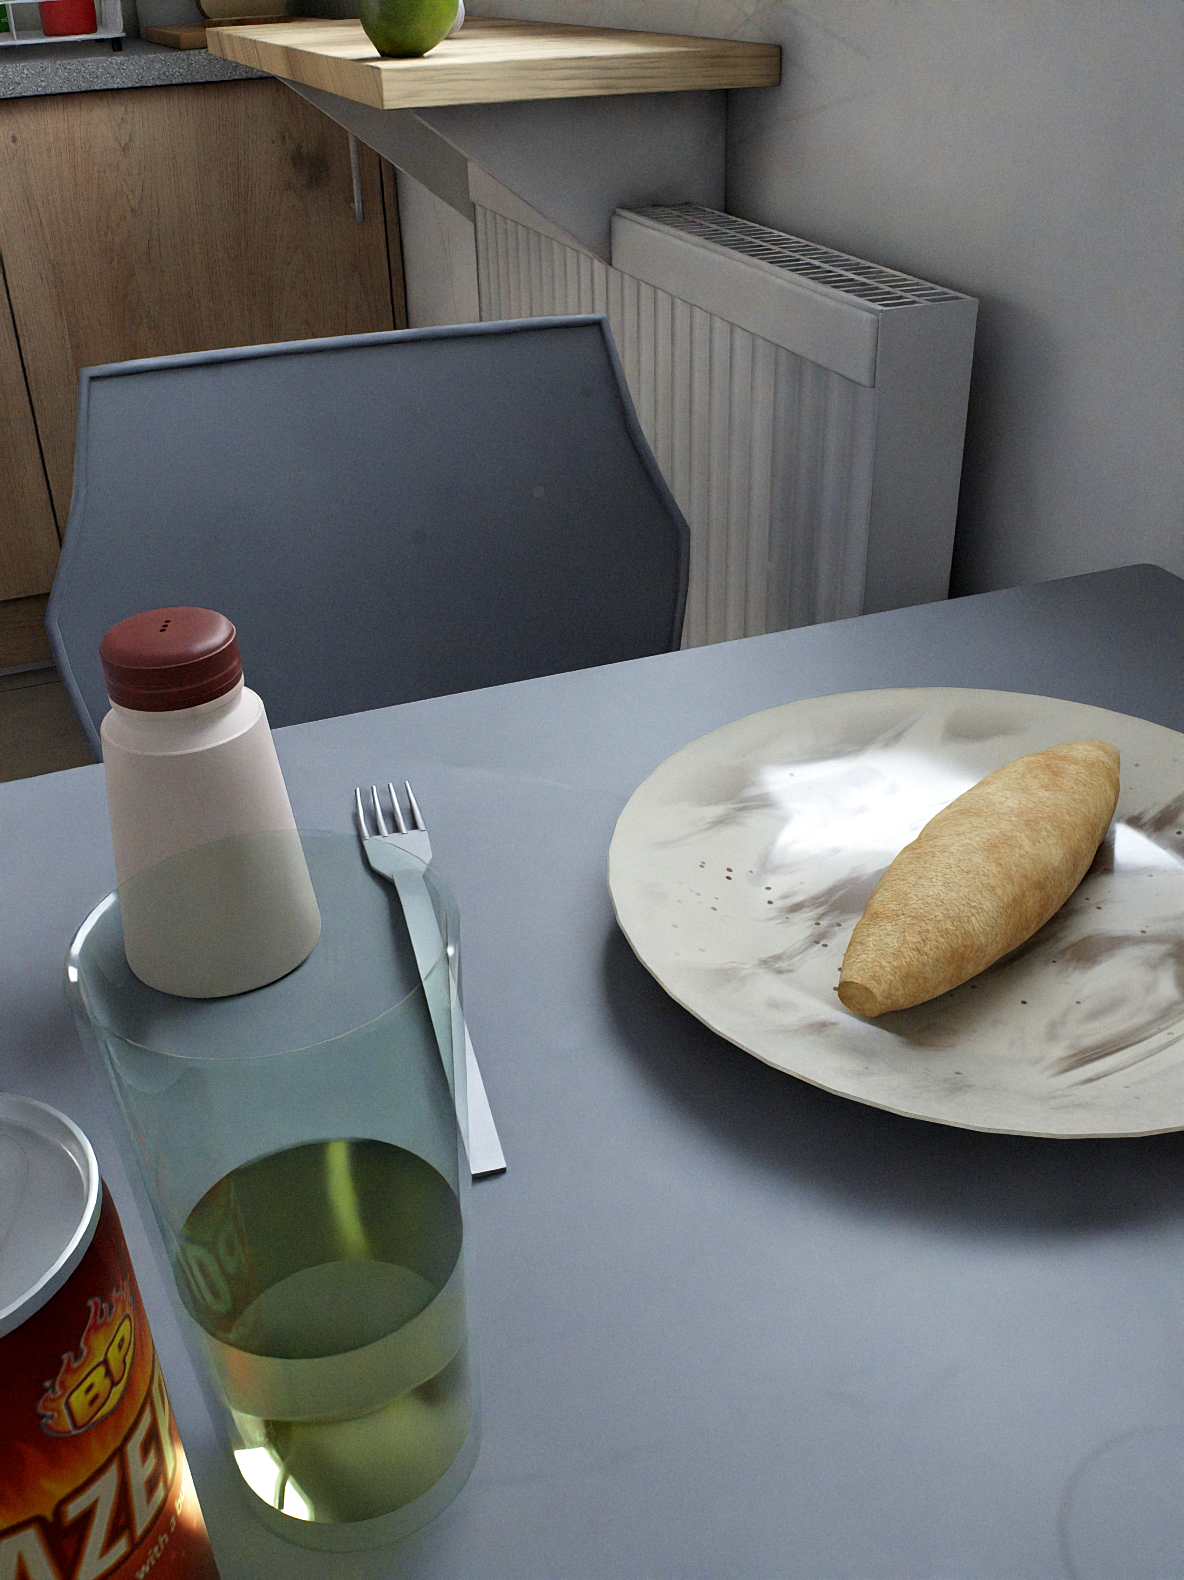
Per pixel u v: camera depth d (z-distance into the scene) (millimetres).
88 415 848
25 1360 189
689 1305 330
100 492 867
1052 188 788
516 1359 319
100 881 487
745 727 529
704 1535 281
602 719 577
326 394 909
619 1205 357
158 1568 228
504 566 976
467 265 1874
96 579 886
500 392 931
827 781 515
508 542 970
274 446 908
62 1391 196
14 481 2133
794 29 1003
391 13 964
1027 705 539
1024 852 419
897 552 887
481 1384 313
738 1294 332
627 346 1155
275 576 936
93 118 1939
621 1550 279
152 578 903
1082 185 765
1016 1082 375
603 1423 304
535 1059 405
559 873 484
